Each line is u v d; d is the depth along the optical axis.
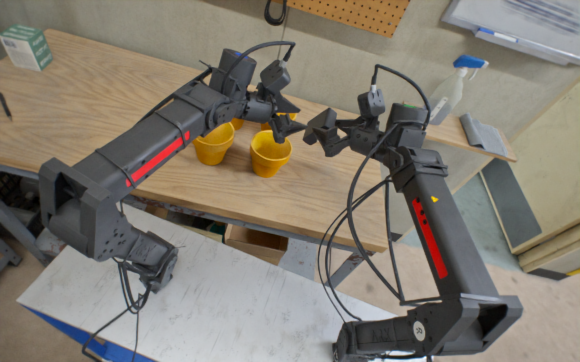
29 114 0.850
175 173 0.842
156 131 0.409
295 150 1.013
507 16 0.923
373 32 0.968
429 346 0.376
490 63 1.049
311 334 0.710
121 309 0.651
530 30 0.944
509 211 2.282
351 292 1.713
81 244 0.361
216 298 0.710
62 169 0.336
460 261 0.375
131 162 0.370
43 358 1.225
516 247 2.151
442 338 0.357
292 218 0.841
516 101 1.144
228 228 1.364
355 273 1.794
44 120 0.849
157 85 1.053
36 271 1.410
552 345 1.805
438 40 1.012
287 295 0.754
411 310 0.416
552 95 1.109
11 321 1.274
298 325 0.716
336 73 1.148
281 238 1.535
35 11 1.110
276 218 0.829
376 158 0.577
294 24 1.031
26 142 0.793
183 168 0.859
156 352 0.618
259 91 0.567
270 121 0.600
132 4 1.047
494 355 1.681
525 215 2.142
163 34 1.116
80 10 1.086
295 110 0.676
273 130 0.589
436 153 0.490
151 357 0.611
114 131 0.884
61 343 1.268
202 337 0.654
